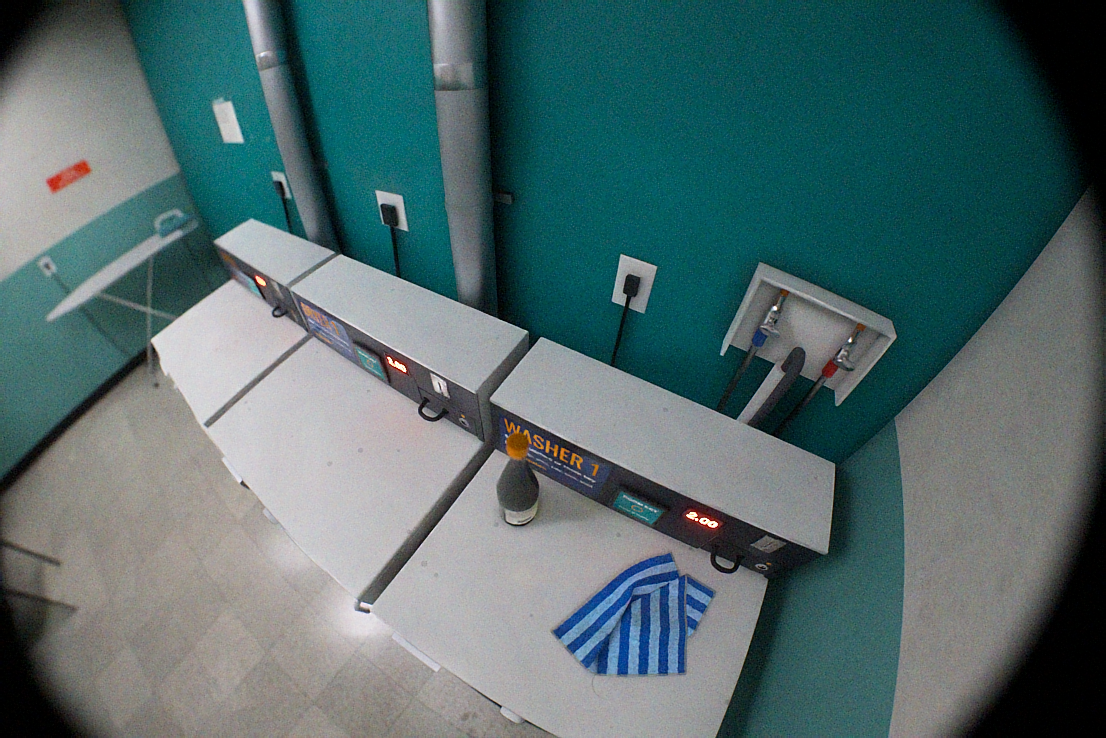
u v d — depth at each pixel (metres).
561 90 0.578
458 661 0.534
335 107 0.873
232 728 0.832
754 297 0.626
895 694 0.247
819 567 0.597
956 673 0.189
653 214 0.648
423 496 0.771
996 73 0.201
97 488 1.465
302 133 0.944
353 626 1.233
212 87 1.128
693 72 0.450
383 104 0.790
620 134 0.581
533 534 0.716
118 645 0.924
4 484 1.267
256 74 0.939
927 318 0.437
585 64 0.525
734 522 0.550
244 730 0.839
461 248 0.818
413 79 0.703
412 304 0.912
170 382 2.111
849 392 0.565
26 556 1.045
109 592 1.083
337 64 0.766
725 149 0.502
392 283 0.975
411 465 0.823
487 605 0.613
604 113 0.570
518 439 0.543
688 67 0.448
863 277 0.481
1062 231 0.222
